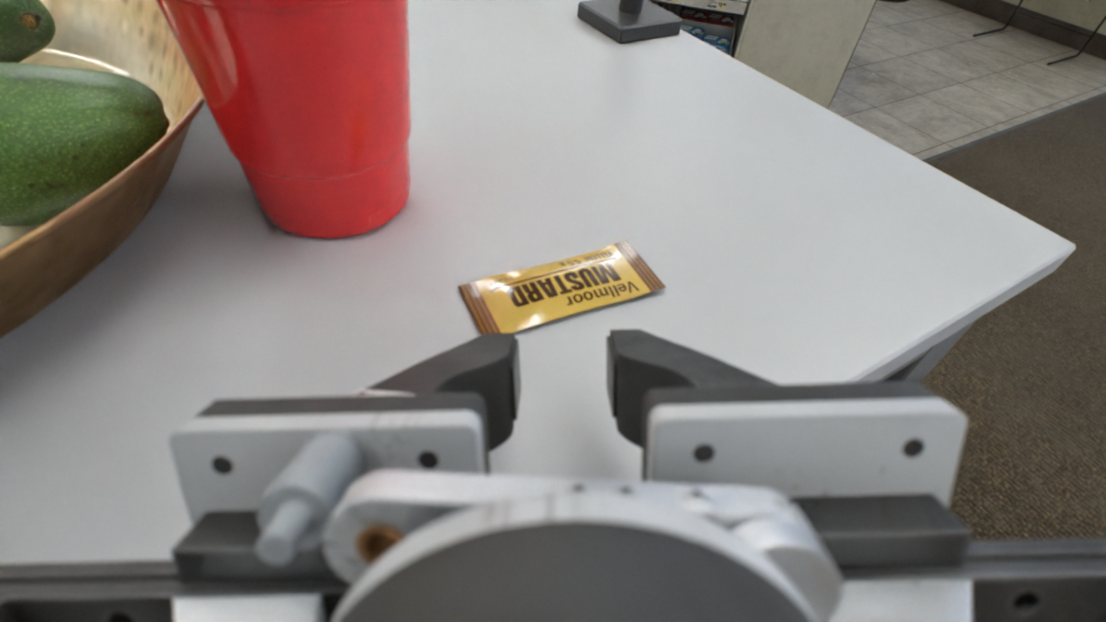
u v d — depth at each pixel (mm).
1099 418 1245
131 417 173
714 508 61
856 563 74
